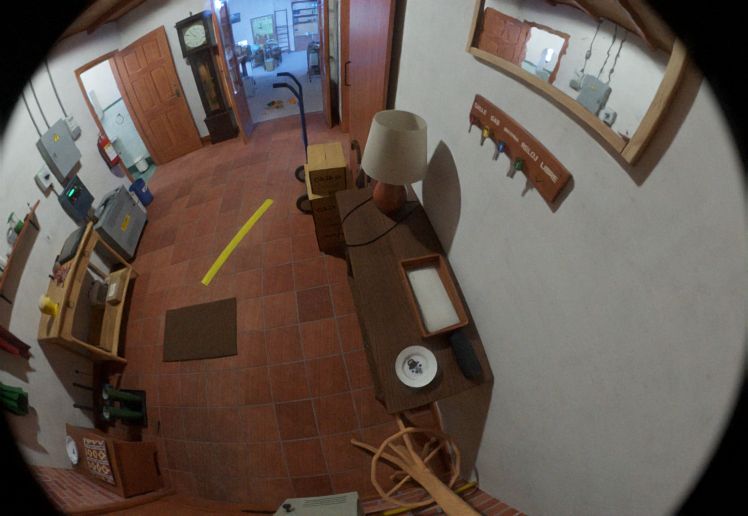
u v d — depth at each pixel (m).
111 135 1.809
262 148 2.606
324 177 1.312
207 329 1.474
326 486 1.039
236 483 0.971
